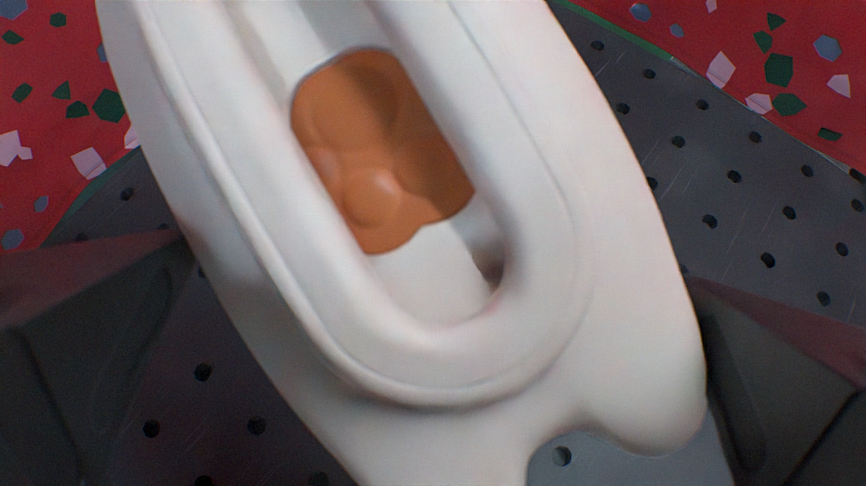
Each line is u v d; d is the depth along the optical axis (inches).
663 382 3.23
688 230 15.42
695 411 3.36
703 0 16.11
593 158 3.20
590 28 19.15
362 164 3.16
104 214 15.78
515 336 2.84
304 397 3.29
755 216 15.62
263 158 2.70
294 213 2.72
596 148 3.23
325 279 2.75
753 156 16.62
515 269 2.85
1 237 13.85
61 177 15.17
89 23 12.92
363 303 2.79
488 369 2.86
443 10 2.68
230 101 2.69
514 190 2.75
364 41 3.16
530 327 2.84
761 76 16.37
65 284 2.36
